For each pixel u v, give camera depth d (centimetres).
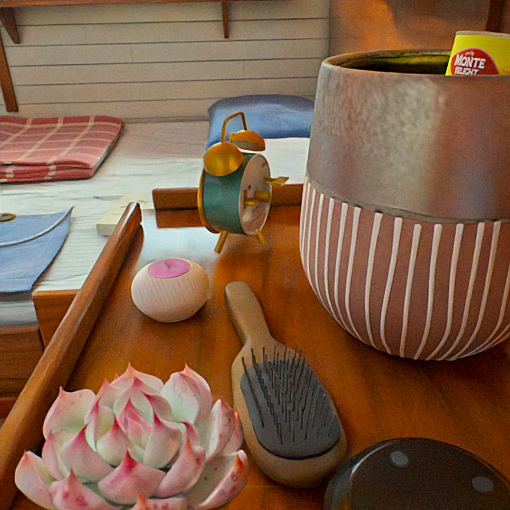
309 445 31.1
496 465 32.1
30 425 32.7
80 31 191.3
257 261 57.8
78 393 26.7
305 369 37.7
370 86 31.6
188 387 26.3
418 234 32.5
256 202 55.2
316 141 37.2
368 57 43.1
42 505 22.5
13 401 86.0
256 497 30.4
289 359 39.2
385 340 38.1
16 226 108.6
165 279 45.7
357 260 35.3
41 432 34.3
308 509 29.6
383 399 37.6
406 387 38.7
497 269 33.0
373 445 28.5
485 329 35.3
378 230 33.7
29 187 134.3
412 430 34.8
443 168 30.8
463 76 29.2
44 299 79.7
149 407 26.1
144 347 43.9
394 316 35.5
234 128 146.5
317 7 191.5
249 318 44.2
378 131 31.9
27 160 138.8
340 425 33.6
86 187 133.0
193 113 206.3
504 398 37.4
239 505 30.0
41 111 203.2
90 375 40.7
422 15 91.3
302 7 191.2
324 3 191.0
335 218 35.9
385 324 36.4
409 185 31.8
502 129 29.9
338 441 32.1
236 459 23.6
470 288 33.3
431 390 38.3
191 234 64.9
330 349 43.1
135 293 46.3
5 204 123.8
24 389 34.9
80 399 26.8
